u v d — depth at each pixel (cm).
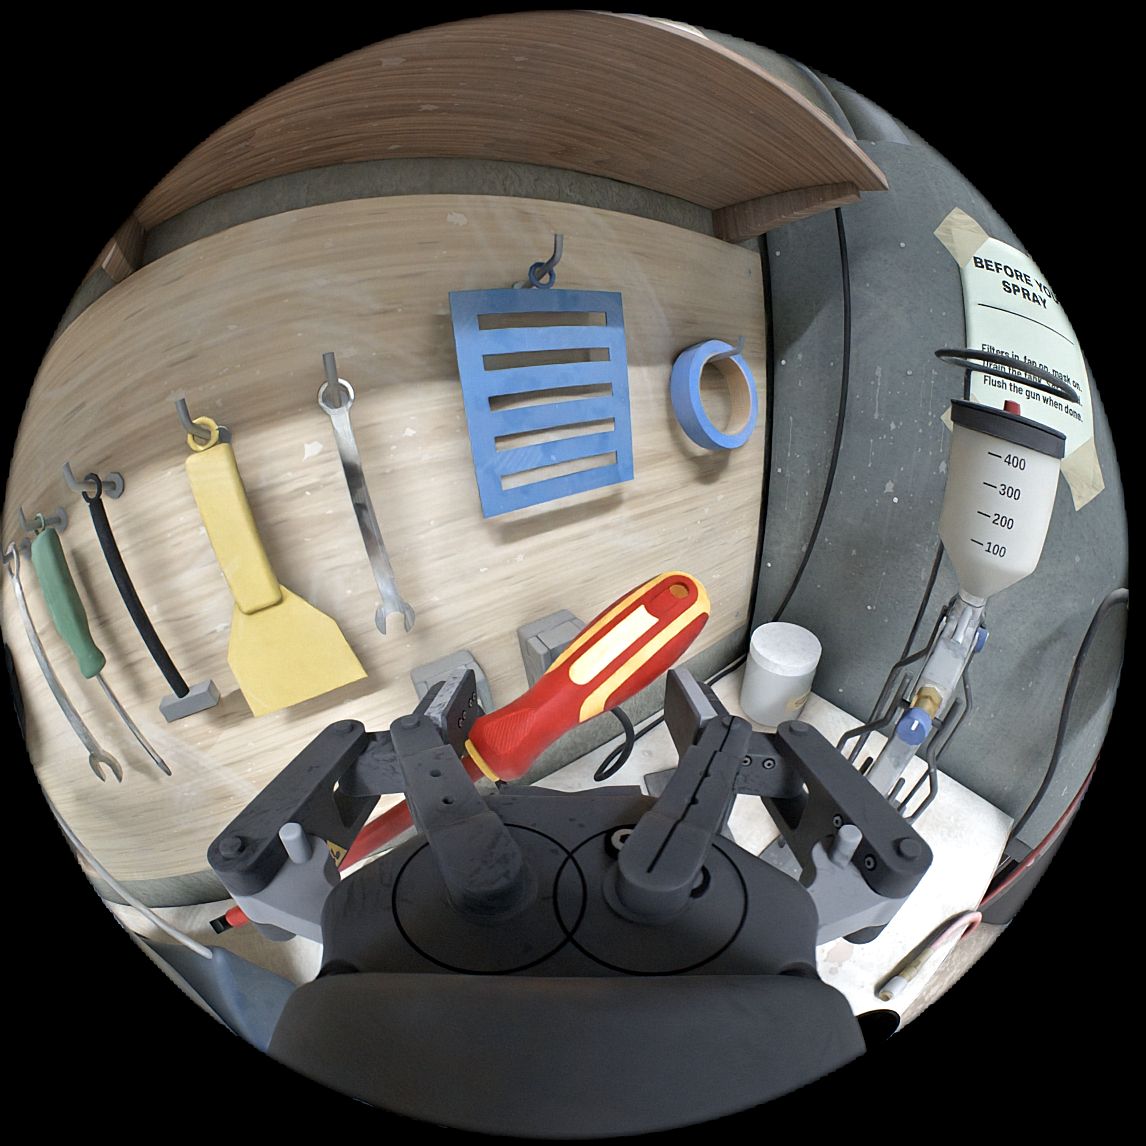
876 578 38.0
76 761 14.5
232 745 24.3
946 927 15.7
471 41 5.8
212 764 23.5
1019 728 23.0
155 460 16.1
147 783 19.9
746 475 45.1
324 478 22.8
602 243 25.9
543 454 26.9
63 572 11.5
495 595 32.9
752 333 37.6
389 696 30.8
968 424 14.6
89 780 15.5
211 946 13.1
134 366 13.0
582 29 5.4
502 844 5.4
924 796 30.4
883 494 34.6
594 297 24.2
